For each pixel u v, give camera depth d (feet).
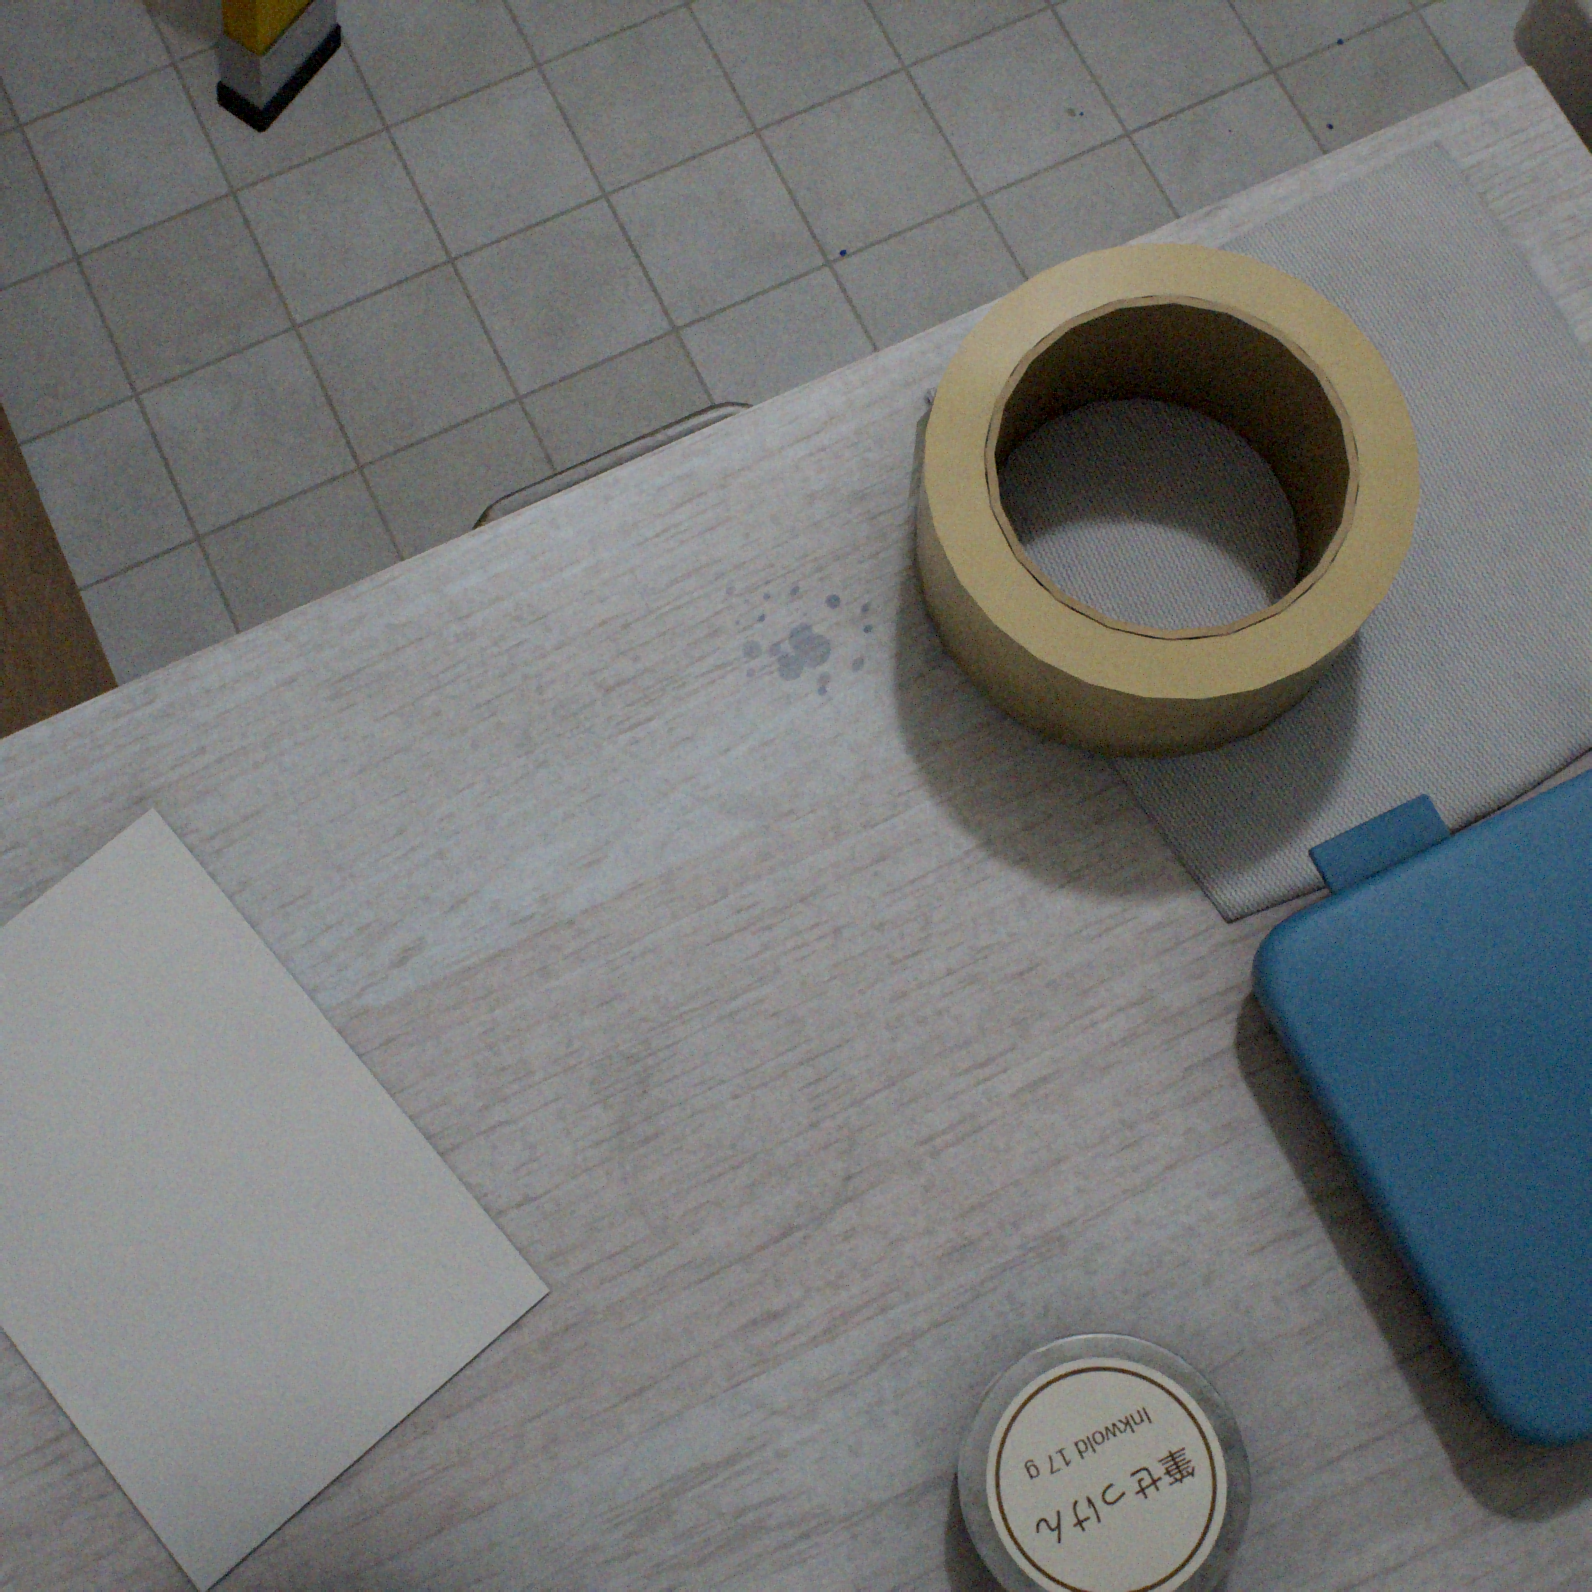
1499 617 1.574
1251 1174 1.465
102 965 1.509
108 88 4.654
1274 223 1.667
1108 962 1.507
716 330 4.478
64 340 4.484
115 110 4.639
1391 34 4.666
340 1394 1.426
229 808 1.543
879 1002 1.500
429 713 1.563
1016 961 1.507
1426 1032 1.412
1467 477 1.606
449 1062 1.491
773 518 1.604
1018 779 1.545
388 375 4.455
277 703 1.566
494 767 1.551
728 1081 1.485
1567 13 1.756
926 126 4.611
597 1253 1.453
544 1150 1.473
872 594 1.586
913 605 1.583
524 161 4.595
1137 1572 1.327
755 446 1.620
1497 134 1.691
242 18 4.432
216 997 1.502
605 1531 1.403
